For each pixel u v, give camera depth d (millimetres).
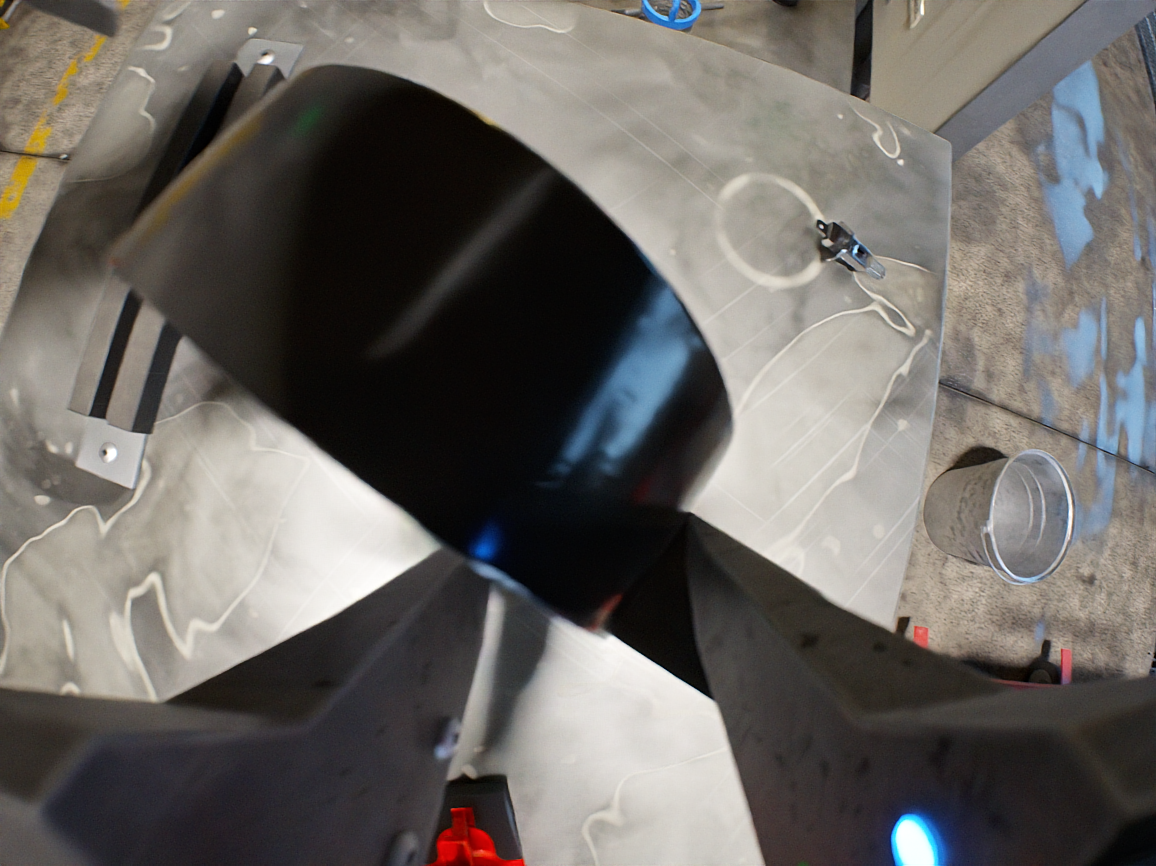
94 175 238
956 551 1109
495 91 264
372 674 53
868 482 263
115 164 240
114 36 55
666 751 241
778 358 264
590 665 242
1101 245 1365
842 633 54
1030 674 1170
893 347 272
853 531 260
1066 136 1399
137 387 215
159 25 249
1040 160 1367
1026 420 1260
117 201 238
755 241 269
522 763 234
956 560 1200
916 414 270
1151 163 1458
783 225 272
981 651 1186
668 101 273
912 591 1180
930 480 1211
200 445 233
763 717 61
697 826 238
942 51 399
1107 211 1387
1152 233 1412
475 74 264
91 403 212
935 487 1183
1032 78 301
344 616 62
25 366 224
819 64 596
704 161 271
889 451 266
